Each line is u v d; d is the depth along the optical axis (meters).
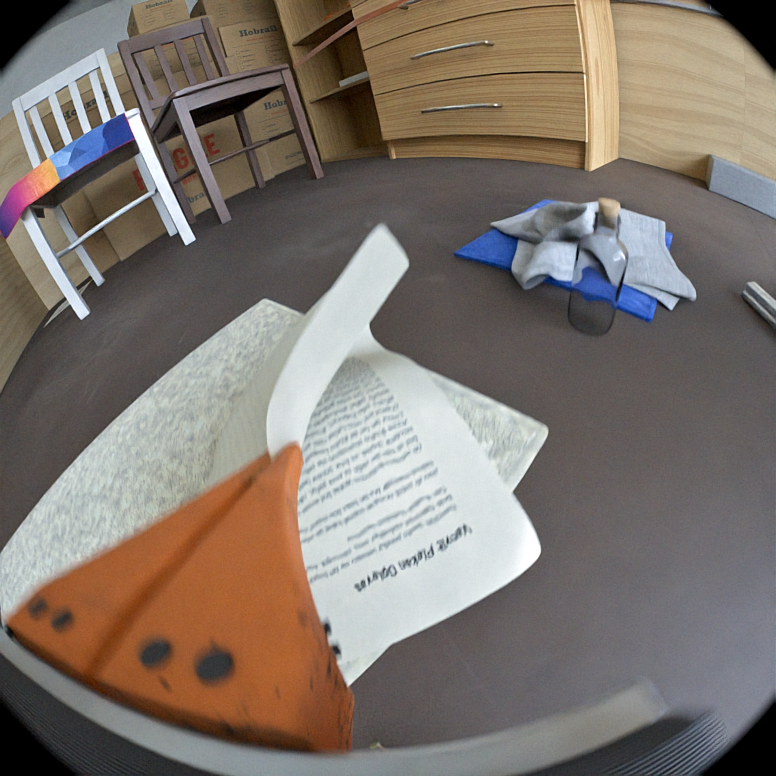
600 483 0.145
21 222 0.890
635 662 0.081
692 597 0.088
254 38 0.993
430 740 0.081
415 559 0.135
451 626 0.117
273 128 1.401
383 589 0.129
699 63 0.304
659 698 0.063
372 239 0.081
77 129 0.659
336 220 0.535
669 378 0.176
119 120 0.452
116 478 0.210
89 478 0.216
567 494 0.147
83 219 0.961
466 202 0.482
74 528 0.178
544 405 0.188
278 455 0.097
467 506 0.143
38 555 0.160
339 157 1.327
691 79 0.367
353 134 1.442
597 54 0.401
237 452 0.150
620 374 0.189
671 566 0.103
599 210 0.163
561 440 0.169
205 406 0.247
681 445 0.143
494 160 0.747
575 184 0.509
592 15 0.319
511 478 0.157
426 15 0.498
